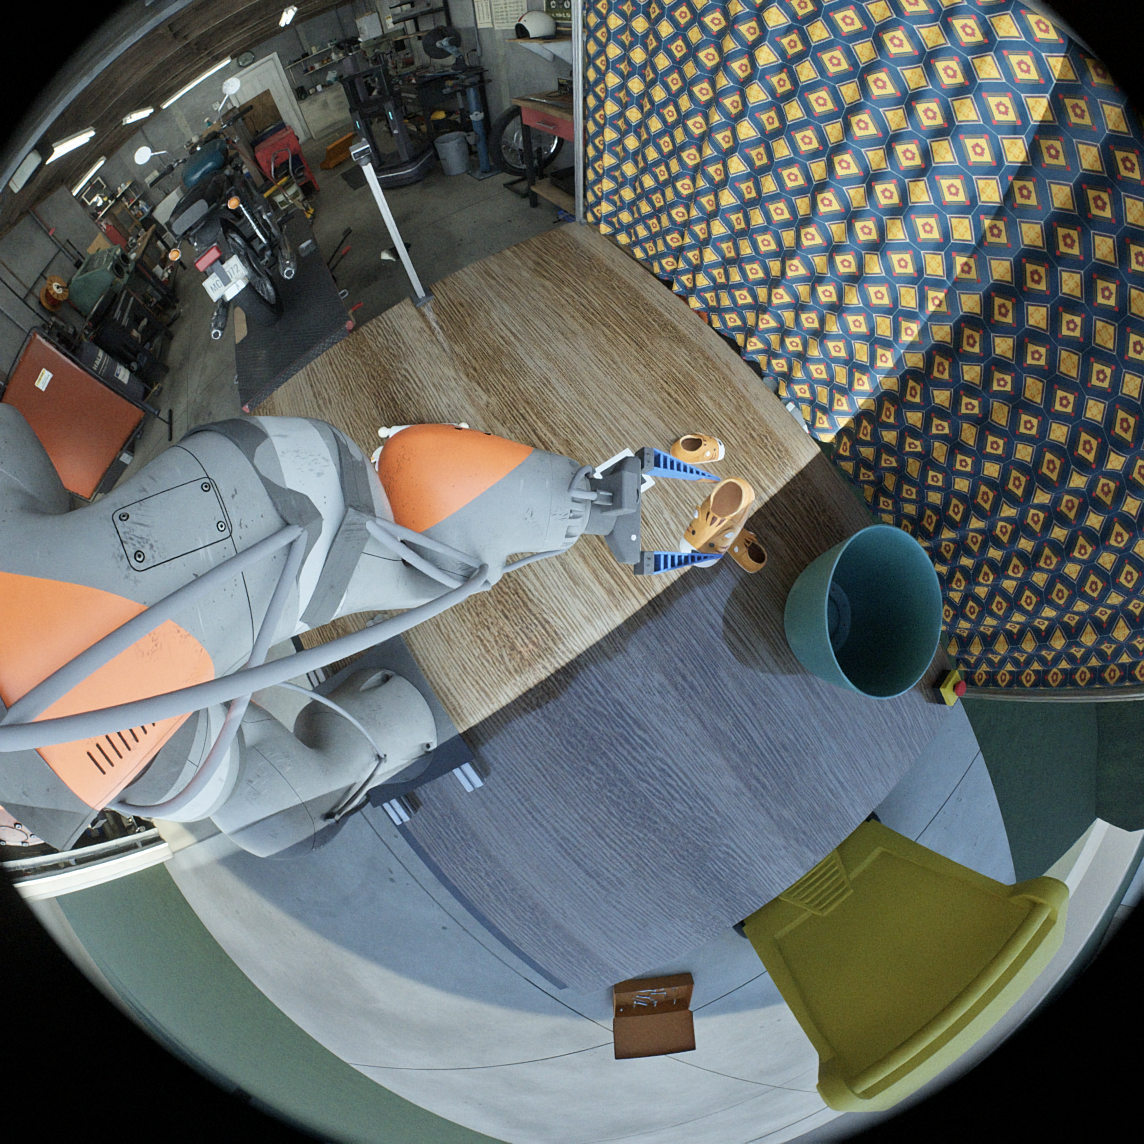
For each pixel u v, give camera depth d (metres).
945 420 0.487
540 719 0.675
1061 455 0.280
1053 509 0.323
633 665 0.705
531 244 1.052
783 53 0.272
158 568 0.080
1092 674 0.237
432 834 0.589
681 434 0.846
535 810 0.616
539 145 2.009
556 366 0.901
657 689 0.691
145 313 1.752
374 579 0.209
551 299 0.971
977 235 0.254
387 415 0.869
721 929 0.497
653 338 0.928
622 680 0.697
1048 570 0.350
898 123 0.238
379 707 0.533
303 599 0.160
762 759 0.638
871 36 0.143
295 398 0.897
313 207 2.631
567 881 0.561
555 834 0.599
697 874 0.558
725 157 0.548
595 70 0.562
